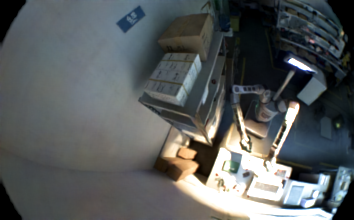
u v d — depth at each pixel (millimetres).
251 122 1811
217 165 1349
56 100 333
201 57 685
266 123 1684
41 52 190
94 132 566
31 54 143
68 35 278
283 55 2200
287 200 672
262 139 1835
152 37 748
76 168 463
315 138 1195
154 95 667
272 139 1741
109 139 675
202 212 610
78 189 332
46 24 141
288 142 1550
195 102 623
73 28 281
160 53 887
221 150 1408
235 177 1195
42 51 193
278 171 952
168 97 591
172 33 628
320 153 984
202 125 799
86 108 495
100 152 623
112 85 608
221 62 1041
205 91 646
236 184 1151
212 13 1656
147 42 728
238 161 1265
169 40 625
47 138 303
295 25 1251
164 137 1331
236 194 1091
